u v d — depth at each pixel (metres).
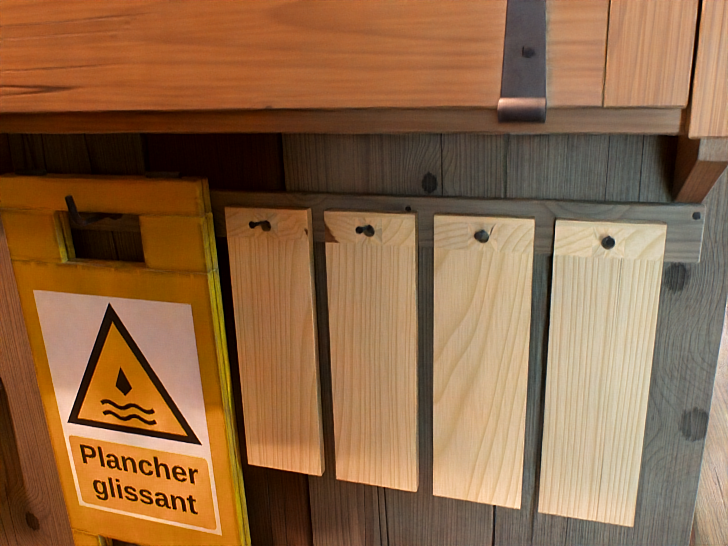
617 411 0.610
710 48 0.392
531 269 0.596
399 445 0.692
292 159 0.661
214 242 0.689
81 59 0.525
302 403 0.714
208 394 0.731
